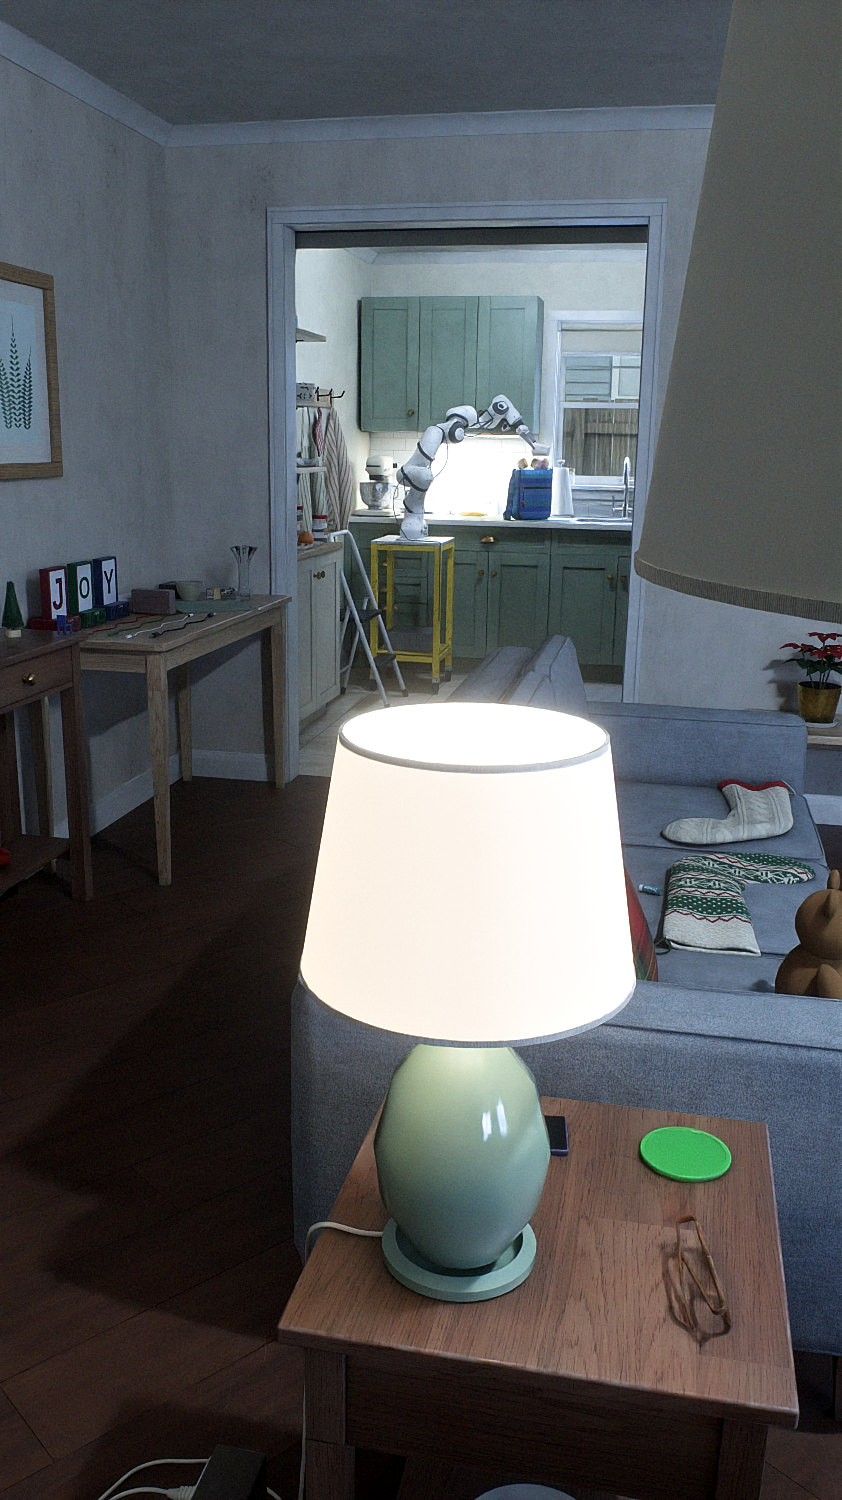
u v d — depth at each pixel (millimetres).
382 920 953
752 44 396
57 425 3701
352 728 1074
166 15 3141
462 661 7136
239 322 4446
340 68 3585
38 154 3524
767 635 4315
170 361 4537
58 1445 1627
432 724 1143
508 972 937
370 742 1110
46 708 3670
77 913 3478
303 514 6093
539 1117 1100
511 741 1147
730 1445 1011
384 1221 1203
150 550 4487
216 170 4329
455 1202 1054
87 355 3909
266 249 4360
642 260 6871
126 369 4188
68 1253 2020
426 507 7484
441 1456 1086
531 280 7034
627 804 3112
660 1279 1124
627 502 7222
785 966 1899
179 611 4145
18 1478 1571
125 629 3718
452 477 7405
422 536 6528
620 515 7245
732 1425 1006
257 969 3132
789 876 2579
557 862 943
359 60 3505
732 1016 1575
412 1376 1070
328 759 5207
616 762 3408
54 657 3287
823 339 355
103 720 4209
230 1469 1416
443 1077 1066
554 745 1123
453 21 3162
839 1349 1619
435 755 1158
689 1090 1565
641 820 2981
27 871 3311
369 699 6428
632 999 1610
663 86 3703
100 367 4002
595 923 973
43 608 3584
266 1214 2136
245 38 3321
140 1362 1781
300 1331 1053
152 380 4398
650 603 4376
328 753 5307
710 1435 1020
